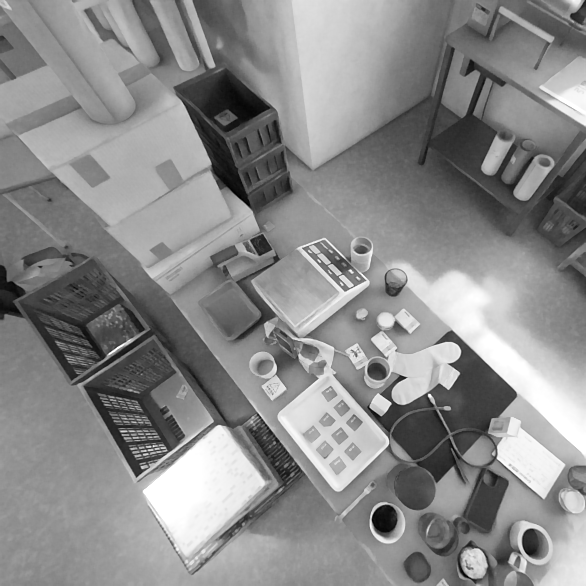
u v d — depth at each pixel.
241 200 1.257
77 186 0.737
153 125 0.761
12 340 1.906
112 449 1.705
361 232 2.220
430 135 2.226
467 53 1.689
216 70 1.044
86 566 1.527
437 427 0.996
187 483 0.939
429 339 1.100
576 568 1.556
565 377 1.887
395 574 0.862
